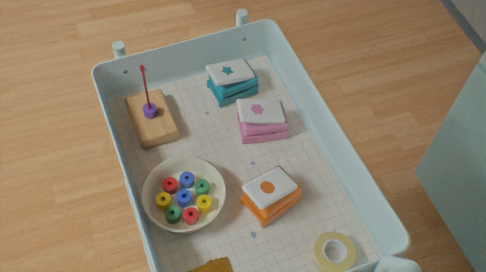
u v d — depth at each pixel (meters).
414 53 1.898
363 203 0.744
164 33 1.940
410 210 1.552
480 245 1.335
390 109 1.758
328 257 0.712
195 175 0.773
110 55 1.875
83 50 1.886
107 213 1.533
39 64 1.845
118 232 1.501
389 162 1.642
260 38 0.893
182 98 0.861
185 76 0.887
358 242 0.725
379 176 1.614
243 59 0.855
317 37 1.939
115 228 1.508
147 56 0.827
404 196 1.577
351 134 1.699
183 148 0.806
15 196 1.562
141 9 2.007
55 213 1.533
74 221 1.519
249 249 0.717
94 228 1.507
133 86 0.867
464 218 1.368
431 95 1.792
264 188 0.708
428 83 1.821
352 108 1.758
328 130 0.782
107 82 0.839
